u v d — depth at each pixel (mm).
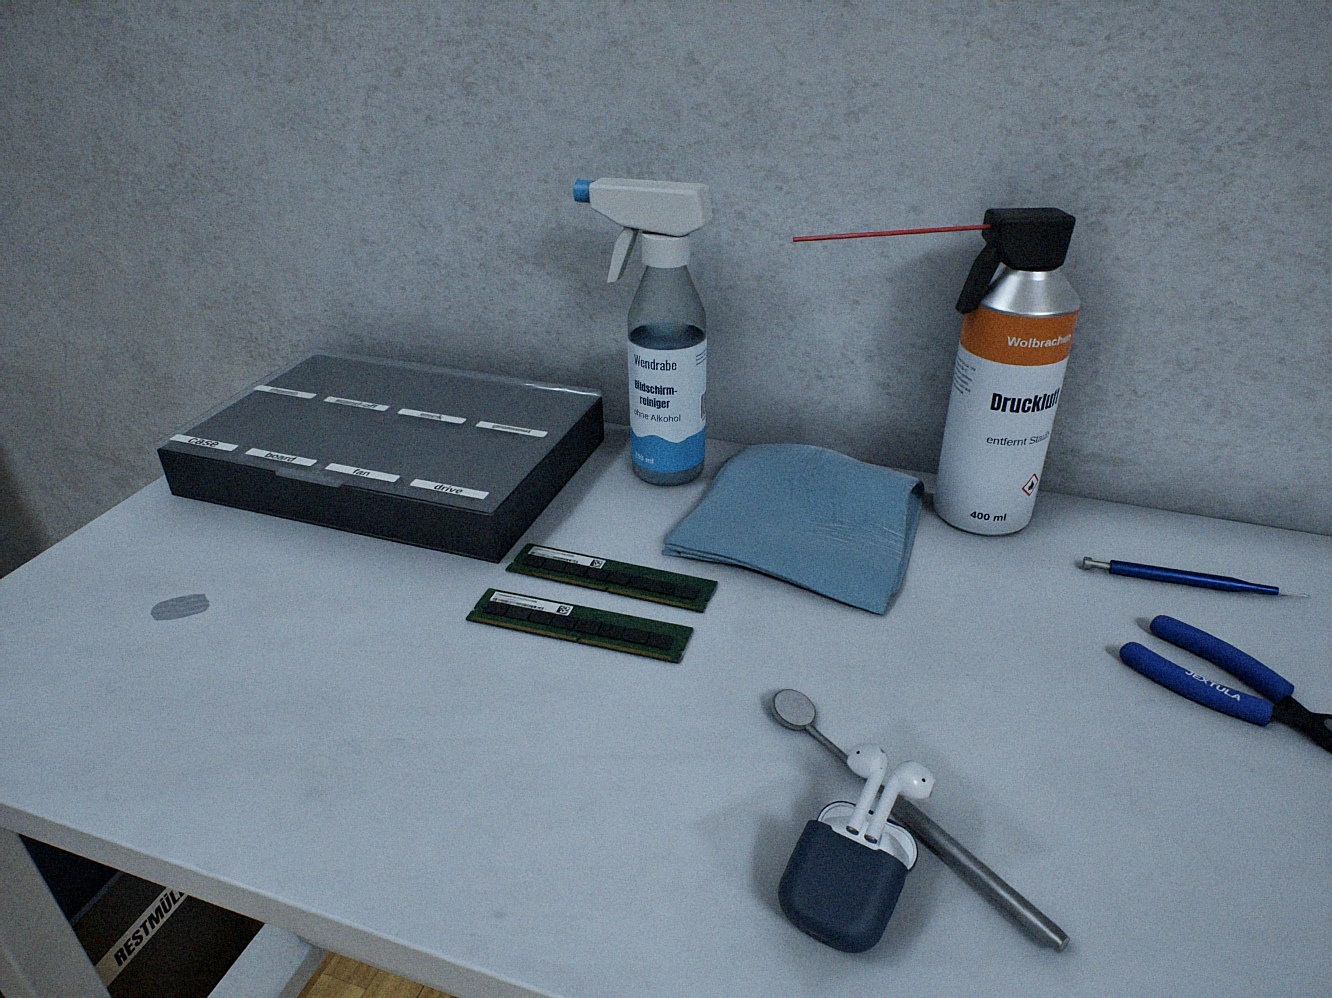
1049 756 471
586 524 653
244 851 427
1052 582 592
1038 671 523
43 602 584
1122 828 434
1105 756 470
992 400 584
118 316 917
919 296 646
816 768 466
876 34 574
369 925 396
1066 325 558
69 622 567
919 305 650
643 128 651
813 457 675
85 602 584
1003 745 477
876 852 383
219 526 655
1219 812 441
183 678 525
